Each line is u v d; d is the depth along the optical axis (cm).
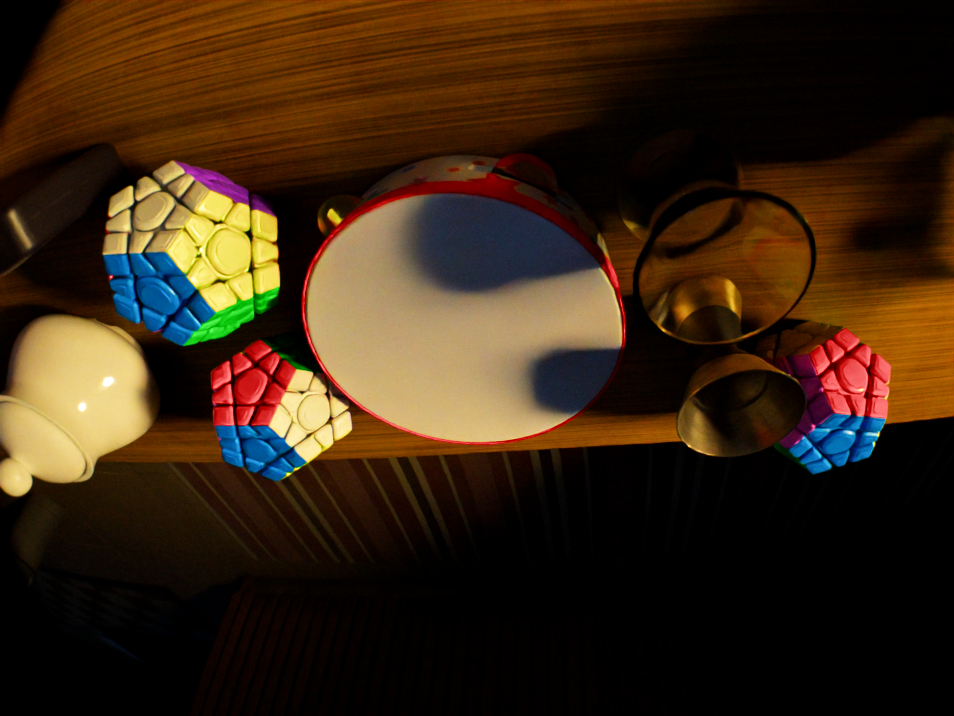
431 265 21.1
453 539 190.6
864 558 204.7
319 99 21.1
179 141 22.1
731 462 159.0
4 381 32.8
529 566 204.5
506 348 23.9
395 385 25.5
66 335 25.0
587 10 19.0
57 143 21.8
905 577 219.9
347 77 20.5
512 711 165.9
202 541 201.6
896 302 27.4
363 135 22.1
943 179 22.8
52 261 26.1
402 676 178.8
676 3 18.7
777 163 22.7
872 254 25.5
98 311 28.4
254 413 24.4
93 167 19.9
